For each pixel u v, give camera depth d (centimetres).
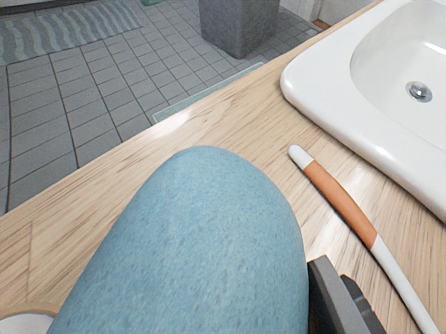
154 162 16.3
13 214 13.8
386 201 17.0
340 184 17.6
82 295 5.1
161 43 129.9
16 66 98.6
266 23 142.8
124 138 80.1
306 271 6.4
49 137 77.5
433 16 57.9
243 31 123.1
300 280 5.9
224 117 21.2
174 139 18.1
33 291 12.0
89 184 14.9
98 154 74.9
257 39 141.3
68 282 12.2
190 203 5.8
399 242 15.1
